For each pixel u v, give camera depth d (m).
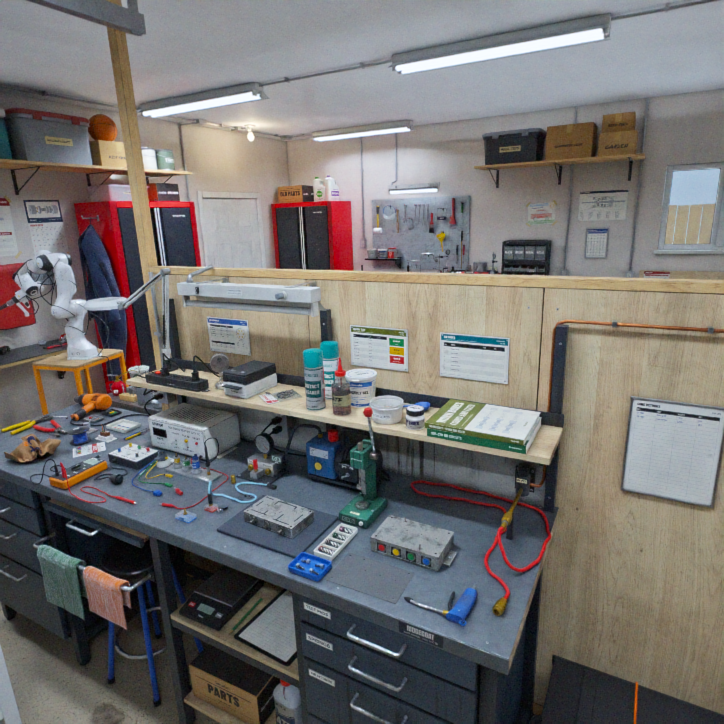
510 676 1.541
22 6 2.288
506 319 1.567
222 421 2.062
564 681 1.627
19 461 2.037
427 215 5.906
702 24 2.813
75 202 4.298
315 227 6.182
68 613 2.126
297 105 4.511
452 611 1.190
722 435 1.361
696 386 1.367
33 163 3.546
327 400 1.801
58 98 3.973
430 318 1.686
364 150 6.130
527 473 1.561
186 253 4.783
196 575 2.561
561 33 2.691
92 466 1.931
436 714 1.241
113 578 1.712
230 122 5.198
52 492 1.857
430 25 2.690
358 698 1.361
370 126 5.587
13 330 3.976
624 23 2.757
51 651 2.275
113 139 4.216
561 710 1.533
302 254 6.363
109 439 2.246
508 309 1.556
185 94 3.983
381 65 3.384
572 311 1.470
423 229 6.022
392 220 6.160
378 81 3.789
